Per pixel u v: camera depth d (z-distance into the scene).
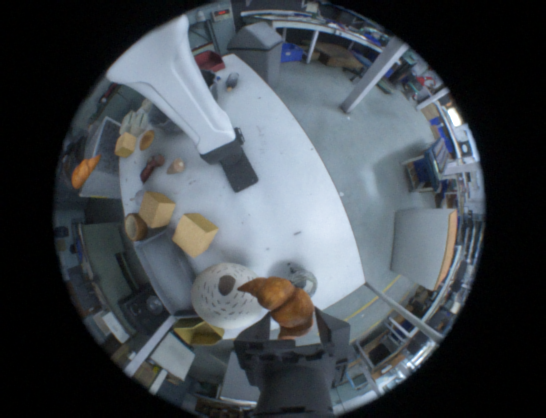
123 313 0.451
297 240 0.339
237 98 0.328
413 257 0.782
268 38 0.370
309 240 0.339
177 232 0.259
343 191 1.103
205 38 0.491
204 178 0.332
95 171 0.268
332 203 0.338
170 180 0.330
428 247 0.588
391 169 1.108
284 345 0.075
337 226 0.340
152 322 0.634
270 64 0.638
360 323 1.147
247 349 0.075
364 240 1.116
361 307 1.137
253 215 0.336
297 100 1.078
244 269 0.300
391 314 1.164
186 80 0.055
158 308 0.847
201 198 0.333
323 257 0.341
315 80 1.073
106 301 0.337
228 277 0.250
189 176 0.331
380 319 1.158
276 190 0.336
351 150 1.096
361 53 0.866
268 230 0.337
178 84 0.053
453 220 0.339
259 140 0.332
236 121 0.330
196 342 0.281
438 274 0.370
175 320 1.108
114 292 0.526
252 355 0.068
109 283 0.518
